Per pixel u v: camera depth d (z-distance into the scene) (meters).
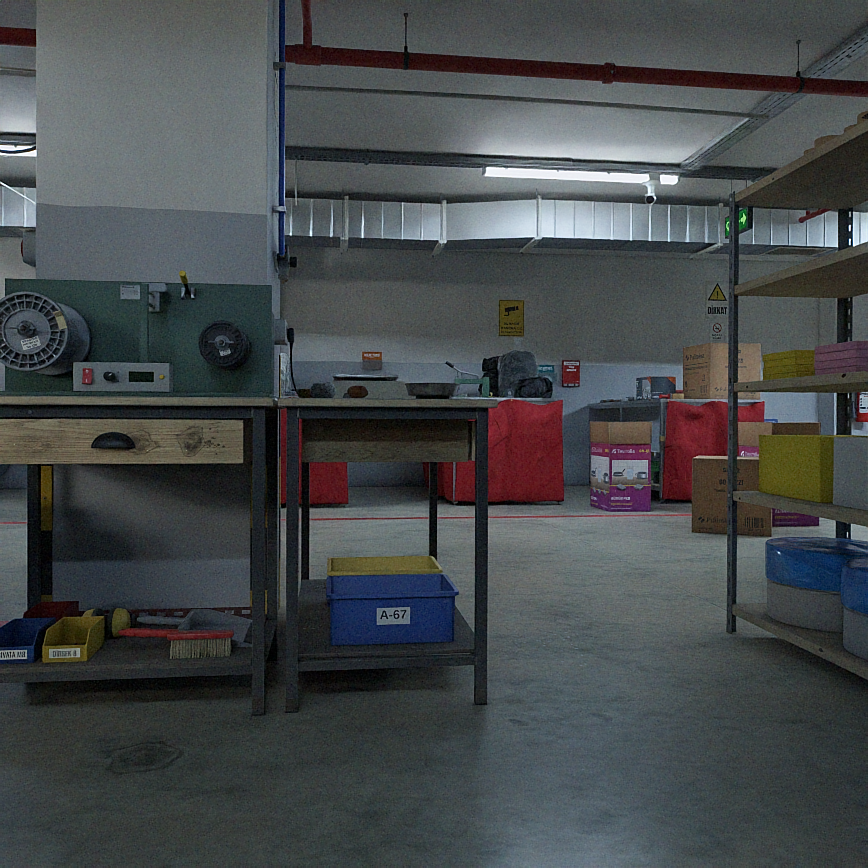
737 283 2.873
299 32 4.055
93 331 2.261
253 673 2.040
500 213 6.860
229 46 2.575
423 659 2.108
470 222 6.908
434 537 3.146
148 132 2.545
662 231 6.942
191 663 2.022
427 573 2.523
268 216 2.645
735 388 2.826
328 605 2.231
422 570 2.521
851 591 2.240
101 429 1.992
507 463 7.159
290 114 5.143
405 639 2.196
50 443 1.977
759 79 4.059
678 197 7.008
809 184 2.617
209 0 2.566
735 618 2.881
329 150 5.759
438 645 2.182
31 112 5.127
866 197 2.765
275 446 2.505
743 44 4.165
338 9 3.827
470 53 4.279
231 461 2.033
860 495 2.275
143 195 2.544
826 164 2.413
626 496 6.706
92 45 2.521
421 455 2.215
